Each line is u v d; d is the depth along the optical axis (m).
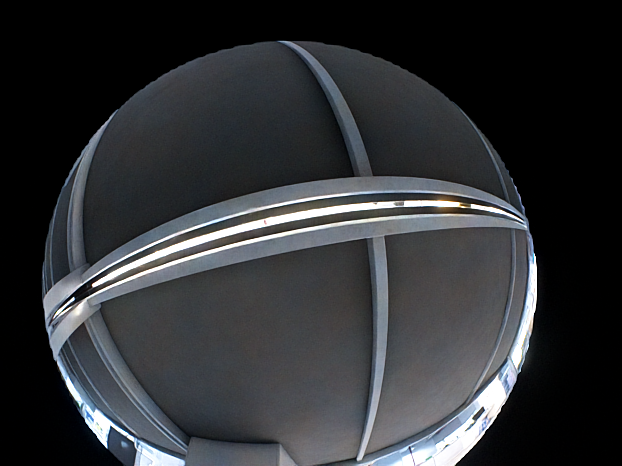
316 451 0.623
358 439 0.599
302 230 0.308
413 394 0.511
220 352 0.428
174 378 0.465
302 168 0.310
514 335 0.540
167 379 0.469
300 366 0.441
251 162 0.305
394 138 0.279
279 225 0.343
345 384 0.466
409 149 0.284
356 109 0.259
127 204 0.311
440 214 0.307
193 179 0.309
